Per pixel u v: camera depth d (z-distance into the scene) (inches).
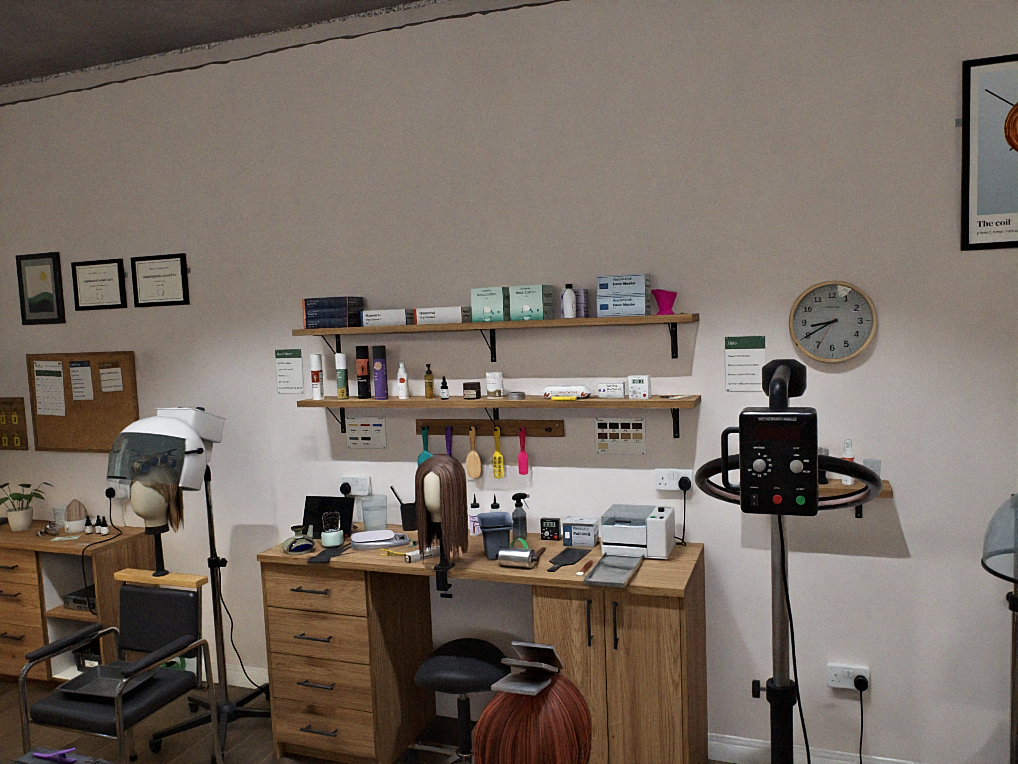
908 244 110.30
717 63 116.74
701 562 121.14
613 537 118.60
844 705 119.36
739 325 119.29
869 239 111.95
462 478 114.83
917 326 110.91
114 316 162.22
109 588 153.30
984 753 113.26
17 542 157.08
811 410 70.05
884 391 113.20
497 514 126.96
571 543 125.50
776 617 73.06
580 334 128.08
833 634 118.91
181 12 133.48
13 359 173.57
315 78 140.48
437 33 131.61
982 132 105.49
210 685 124.70
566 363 129.39
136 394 161.79
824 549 118.17
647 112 120.95
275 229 146.52
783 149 114.73
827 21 111.11
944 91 106.98
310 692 128.20
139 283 158.45
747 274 118.17
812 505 69.61
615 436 127.52
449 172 133.29
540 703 44.26
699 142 118.72
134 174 156.80
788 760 73.83
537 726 43.03
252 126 146.07
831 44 111.21
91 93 158.60
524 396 126.13
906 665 115.75
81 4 128.56
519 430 130.53
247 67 145.20
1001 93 104.31
